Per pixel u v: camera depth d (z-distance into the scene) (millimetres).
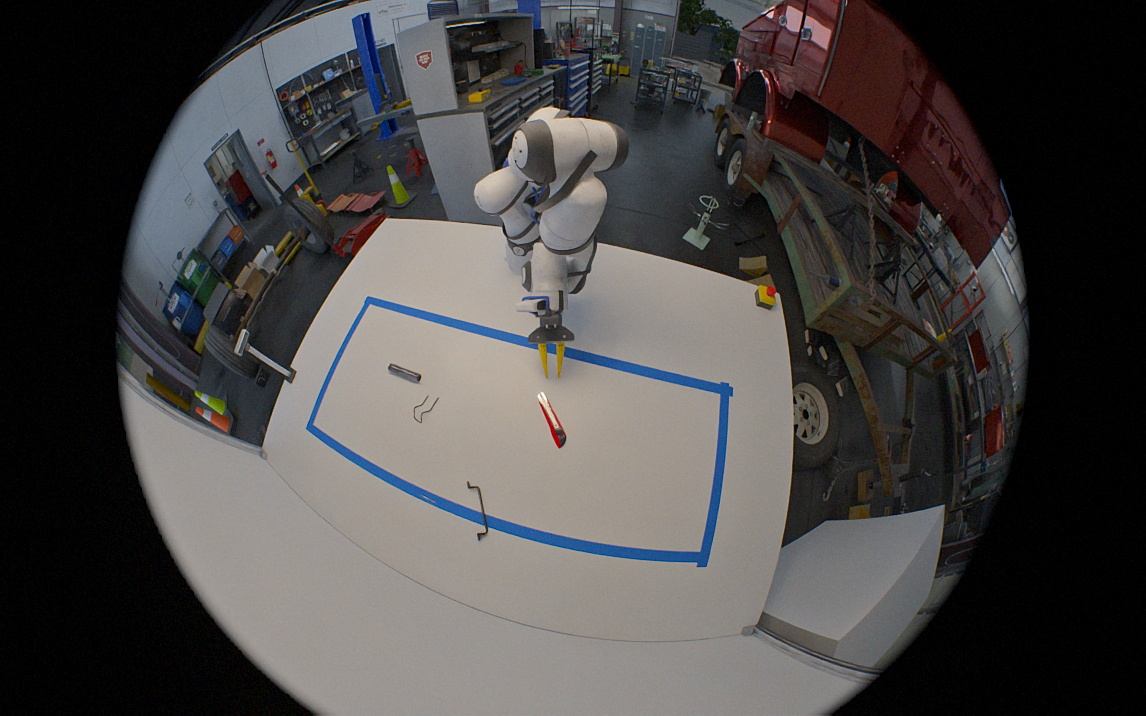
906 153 587
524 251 880
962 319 1489
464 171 1570
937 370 1009
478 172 1566
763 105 2050
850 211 1392
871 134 715
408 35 684
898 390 1507
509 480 661
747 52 1578
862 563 432
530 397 770
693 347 853
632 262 1014
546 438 718
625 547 581
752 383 795
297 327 1712
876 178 1858
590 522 615
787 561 866
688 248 2131
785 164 1592
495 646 332
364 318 881
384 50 3349
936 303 1067
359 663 112
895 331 1135
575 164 417
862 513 1020
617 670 297
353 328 860
